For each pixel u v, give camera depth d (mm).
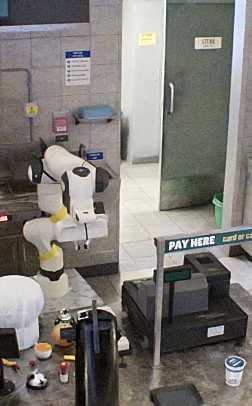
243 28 4777
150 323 2664
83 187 2498
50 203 3077
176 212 6313
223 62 6003
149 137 7462
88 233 2603
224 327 2703
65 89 4530
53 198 3072
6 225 3997
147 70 7166
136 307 2784
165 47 5760
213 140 6261
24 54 4355
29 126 4547
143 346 2693
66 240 2584
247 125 5071
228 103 6173
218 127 6229
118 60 4572
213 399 2382
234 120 5090
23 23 3250
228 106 6185
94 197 4521
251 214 5156
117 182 4503
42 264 3212
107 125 4721
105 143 4766
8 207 4024
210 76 6009
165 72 5845
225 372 2534
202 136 6205
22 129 4539
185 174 6289
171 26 5707
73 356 2597
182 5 5670
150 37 7038
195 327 2657
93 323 2089
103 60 4537
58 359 2605
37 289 2648
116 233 5061
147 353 2652
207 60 5941
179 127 6089
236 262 5375
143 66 7135
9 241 4040
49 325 2833
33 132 4571
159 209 6329
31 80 4414
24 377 2491
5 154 4407
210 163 6340
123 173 7292
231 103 5104
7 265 4094
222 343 2719
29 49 4353
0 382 2400
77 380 2207
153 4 6914
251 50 4852
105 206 4647
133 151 7464
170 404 2347
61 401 2365
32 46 4352
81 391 2204
